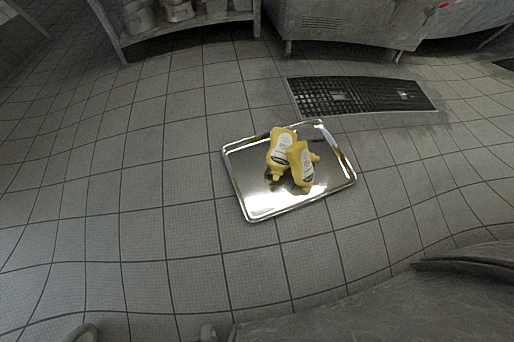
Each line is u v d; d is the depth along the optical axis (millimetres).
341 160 825
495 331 187
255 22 1087
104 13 803
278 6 875
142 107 980
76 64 1280
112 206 757
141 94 1024
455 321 200
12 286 603
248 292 631
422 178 794
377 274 634
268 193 778
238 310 604
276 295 625
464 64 1242
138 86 1056
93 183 801
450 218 702
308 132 893
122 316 568
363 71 1101
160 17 1106
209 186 793
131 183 800
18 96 1122
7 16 1306
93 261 653
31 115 1030
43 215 726
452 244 653
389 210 738
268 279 649
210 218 741
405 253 657
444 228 685
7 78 1199
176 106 971
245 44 1197
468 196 745
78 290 596
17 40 1307
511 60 1238
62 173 825
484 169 810
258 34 1173
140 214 745
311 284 637
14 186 795
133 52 1243
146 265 663
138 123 935
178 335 555
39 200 759
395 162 830
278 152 729
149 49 1236
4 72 1196
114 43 961
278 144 735
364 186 785
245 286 640
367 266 651
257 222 734
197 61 1127
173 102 984
